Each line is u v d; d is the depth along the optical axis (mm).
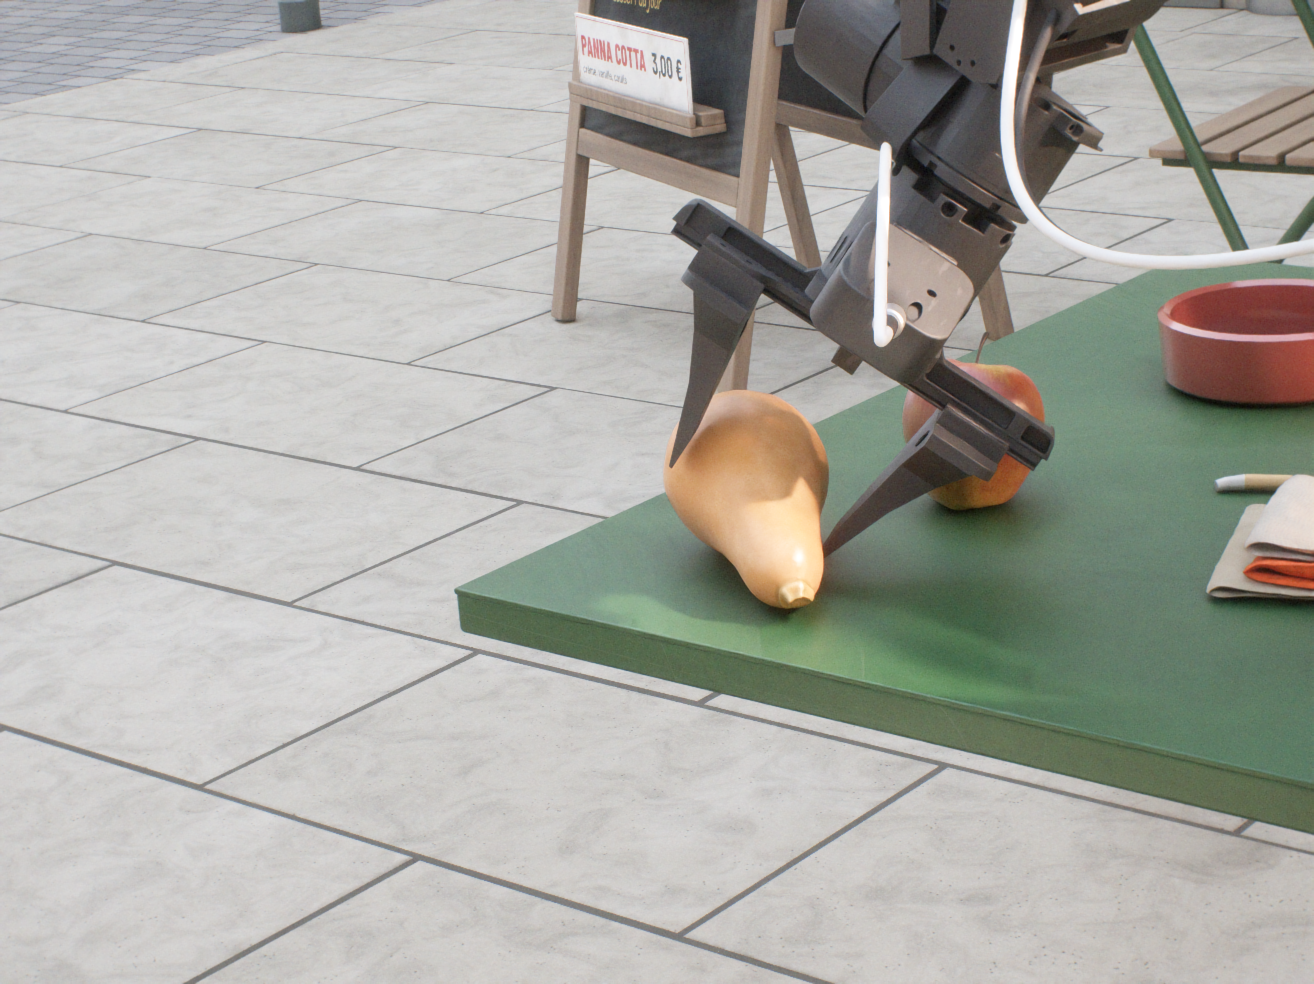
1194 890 2383
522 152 5689
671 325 4295
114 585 3347
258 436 3896
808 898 2423
